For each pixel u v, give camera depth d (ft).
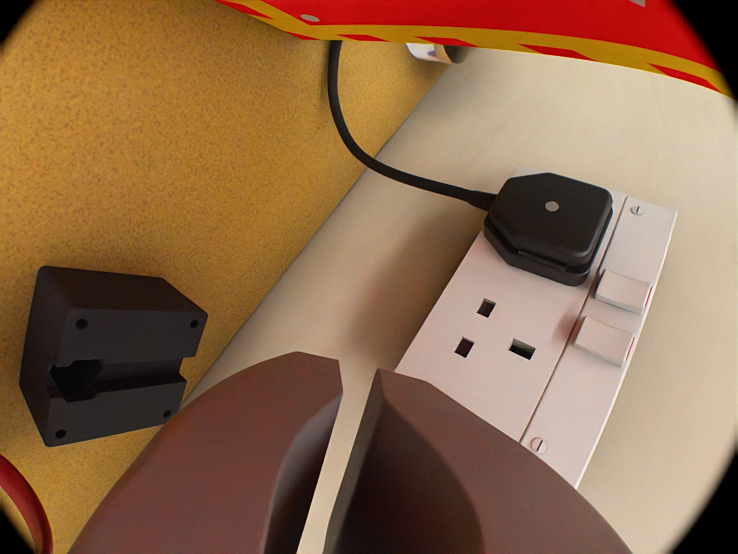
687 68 0.300
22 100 0.366
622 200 0.583
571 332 0.508
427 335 0.570
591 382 0.465
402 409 0.233
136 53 0.448
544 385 0.482
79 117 0.426
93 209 0.484
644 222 0.551
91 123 0.440
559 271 0.522
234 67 0.568
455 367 0.532
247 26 0.554
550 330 0.517
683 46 0.261
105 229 0.507
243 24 0.548
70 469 0.585
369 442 0.256
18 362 0.465
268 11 0.503
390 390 0.265
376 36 0.523
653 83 0.826
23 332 0.459
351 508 0.262
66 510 0.599
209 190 0.621
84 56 0.401
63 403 0.408
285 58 0.635
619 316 0.495
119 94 0.453
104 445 0.629
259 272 0.790
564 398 0.466
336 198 0.902
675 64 0.306
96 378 0.461
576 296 0.529
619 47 0.325
